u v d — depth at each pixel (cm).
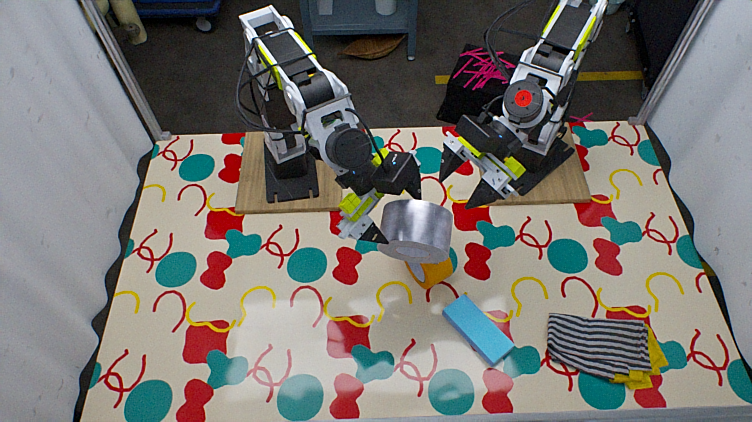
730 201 112.2
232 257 124.3
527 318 115.0
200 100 263.3
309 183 132.6
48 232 98.9
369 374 108.7
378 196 89.5
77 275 107.5
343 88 81.5
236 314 116.3
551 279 120.2
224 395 106.7
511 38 286.9
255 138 142.5
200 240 127.0
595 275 120.6
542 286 119.2
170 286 120.3
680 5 224.7
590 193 133.3
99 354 111.7
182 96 265.0
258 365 110.0
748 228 108.9
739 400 105.0
